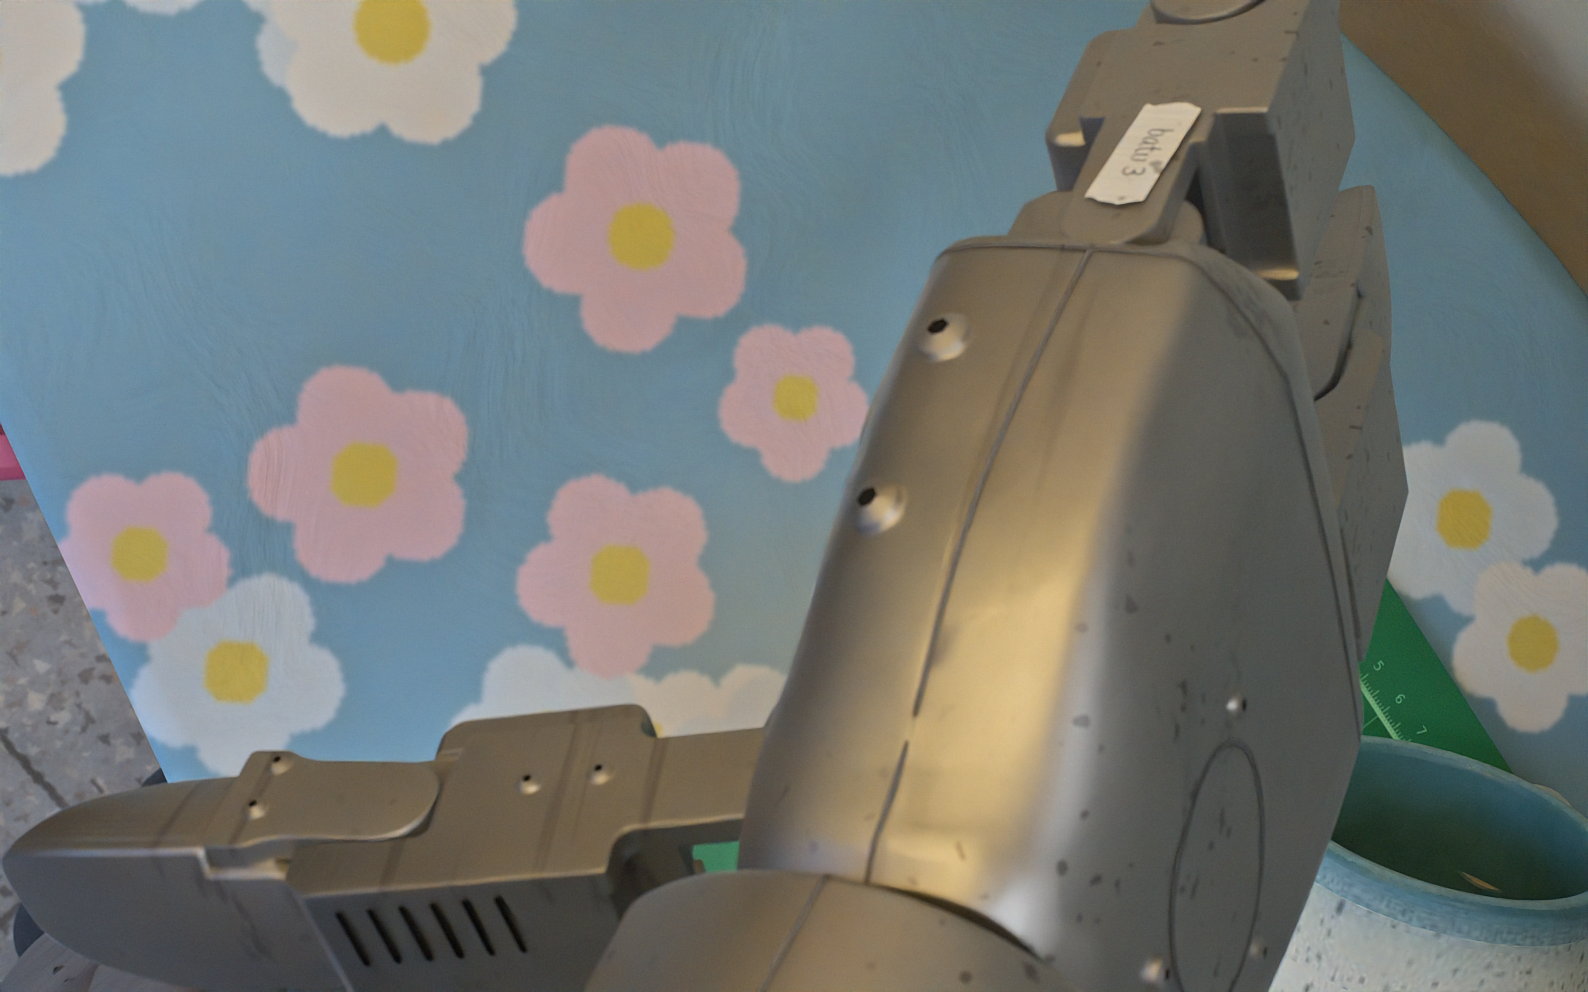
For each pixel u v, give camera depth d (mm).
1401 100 618
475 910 259
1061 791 227
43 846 282
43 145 549
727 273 583
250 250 560
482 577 575
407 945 264
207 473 561
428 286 569
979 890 223
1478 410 626
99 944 290
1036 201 278
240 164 559
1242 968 256
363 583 570
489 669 577
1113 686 230
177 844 273
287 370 563
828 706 237
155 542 559
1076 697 228
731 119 582
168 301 557
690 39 578
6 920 1390
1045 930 224
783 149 585
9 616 1381
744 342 585
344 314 565
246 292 560
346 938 264
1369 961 527
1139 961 232
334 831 267
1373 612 328
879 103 589
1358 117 615
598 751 266
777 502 589
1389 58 731
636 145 577
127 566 558
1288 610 262
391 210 566
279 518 565
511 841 259
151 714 563
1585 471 633
